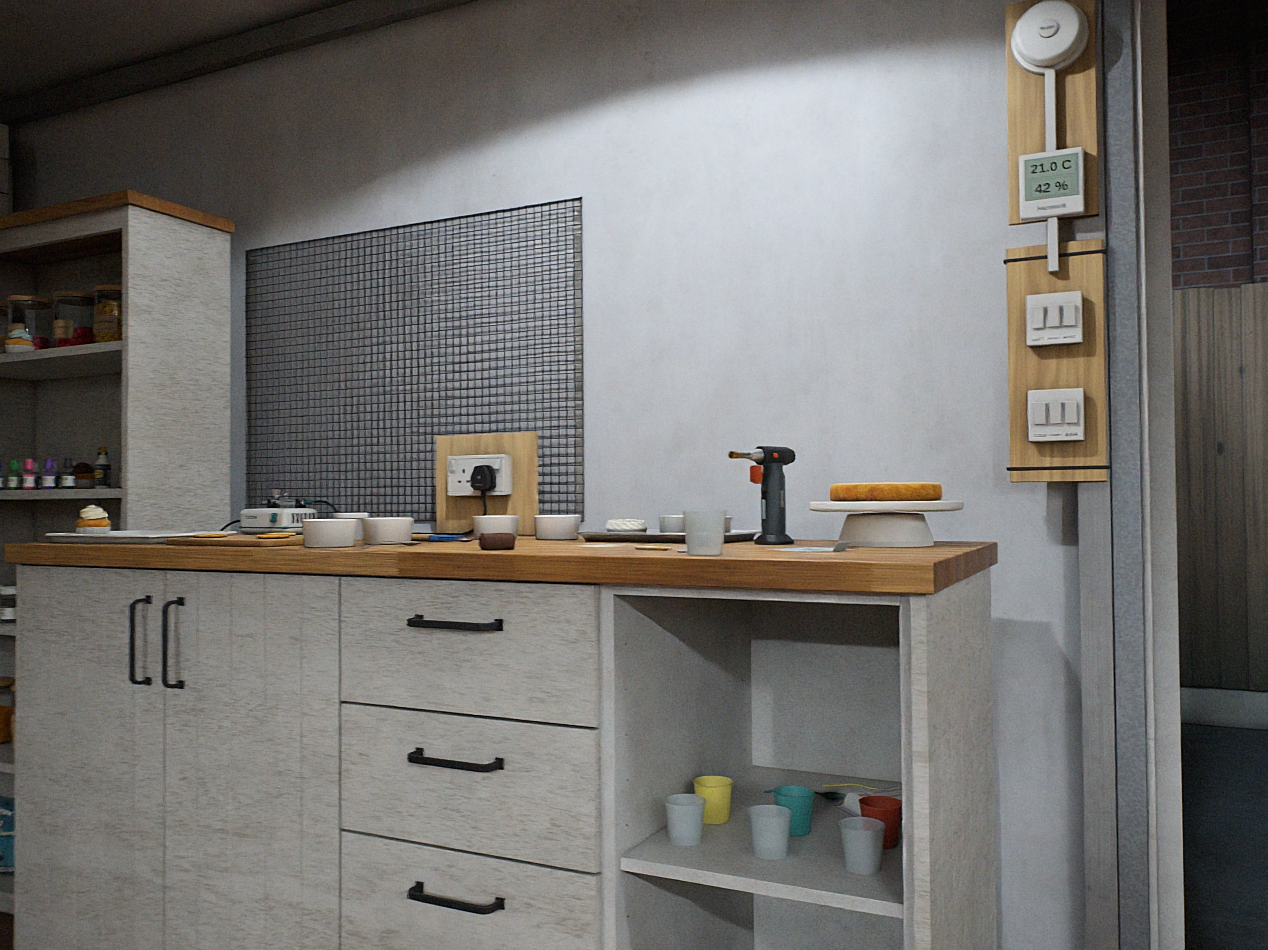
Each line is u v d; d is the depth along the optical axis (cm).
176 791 176.5
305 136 255.5
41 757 192.9
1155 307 171.9
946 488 184.1
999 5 181.7
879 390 190.3
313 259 254.6
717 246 205.5
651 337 211.3
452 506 223.1
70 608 189.9
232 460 264.6
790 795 155.2
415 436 239.3
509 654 146.5
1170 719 169.9
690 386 207.6
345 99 249.9
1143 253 166.4
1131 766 165.2
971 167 183.2
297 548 166.4
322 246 253.3
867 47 192.4
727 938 177.9
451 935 150.2
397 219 241.8
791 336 198.1
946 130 185.2
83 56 282.3
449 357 235.6
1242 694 434.8
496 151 229.2
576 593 141.8
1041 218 169.8
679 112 209.6
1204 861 276.4
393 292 243.4
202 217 245.5
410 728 154.2
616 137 215.6
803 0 198.4
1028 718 177.5
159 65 274.2
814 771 185.2
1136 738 165.0
